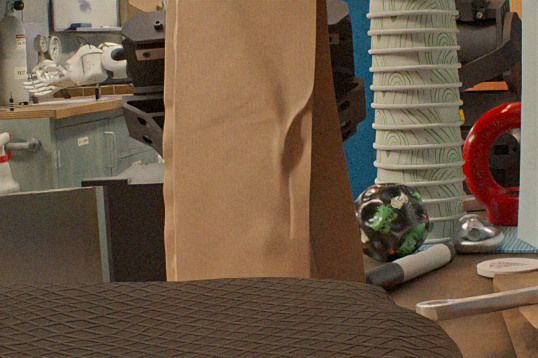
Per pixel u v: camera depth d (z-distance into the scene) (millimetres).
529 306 594
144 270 2311
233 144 506
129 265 2311
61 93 4307
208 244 516
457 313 581
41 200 2261
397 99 937
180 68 523
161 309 246
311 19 489
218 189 511
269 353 201
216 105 511
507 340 638
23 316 240
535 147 885
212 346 213
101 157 3939
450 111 942
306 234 489
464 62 1125
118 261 2312
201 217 517
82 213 2294
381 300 241
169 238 529
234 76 505
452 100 942
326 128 507
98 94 4083
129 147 4198
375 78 958
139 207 2297
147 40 544
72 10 4797
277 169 494
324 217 515
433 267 842
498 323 678
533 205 897
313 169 511
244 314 235
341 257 520
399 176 946
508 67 1097
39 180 3568
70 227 2287
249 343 211
